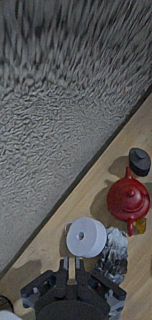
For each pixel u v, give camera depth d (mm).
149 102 344
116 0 220
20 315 482
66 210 430
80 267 260
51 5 169
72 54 199
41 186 389
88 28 204
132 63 302
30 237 561
